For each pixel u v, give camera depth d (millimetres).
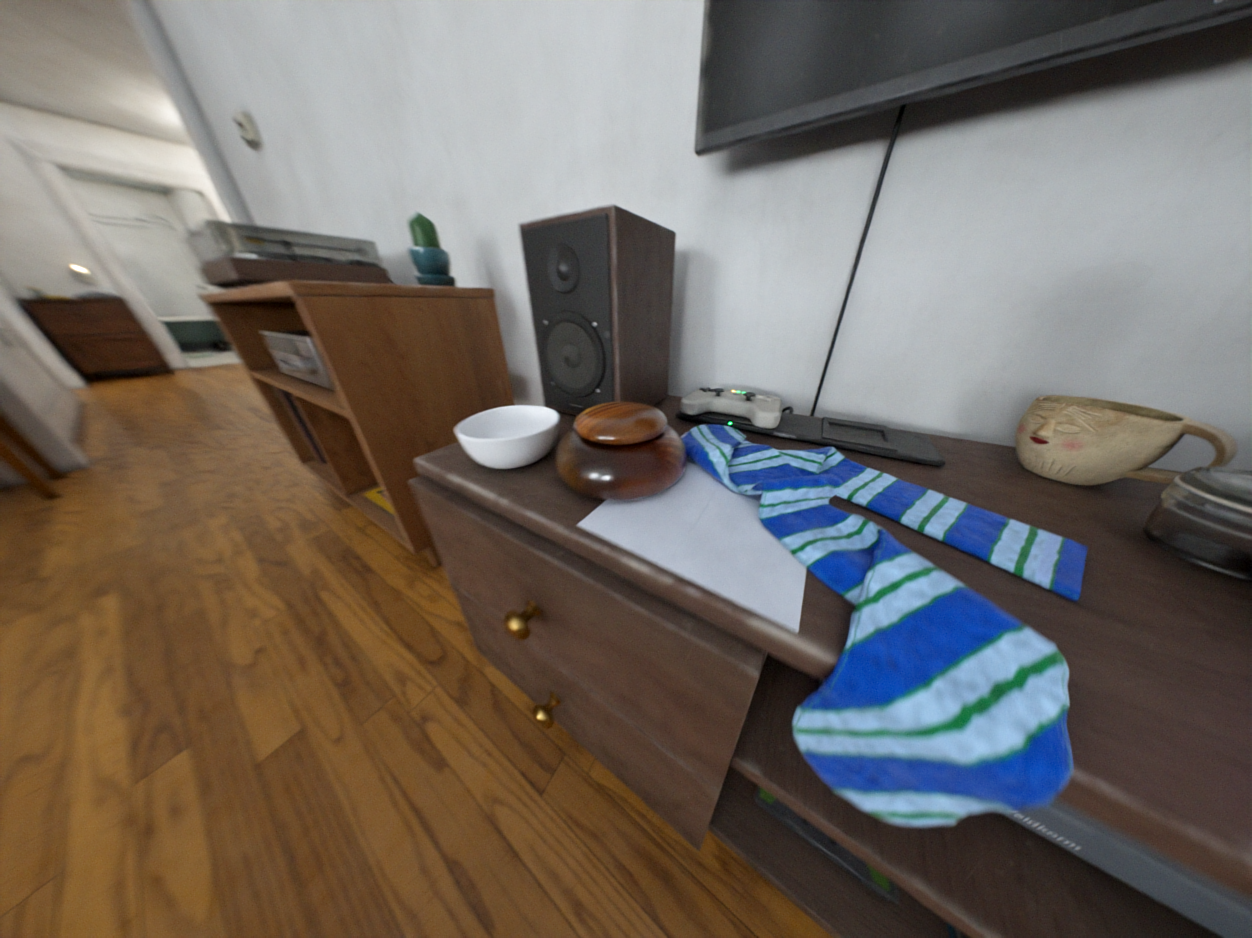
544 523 272
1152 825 115
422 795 466
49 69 2377
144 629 713
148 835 434
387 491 684
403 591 800
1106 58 307
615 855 414
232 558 912
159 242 4927
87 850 422
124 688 602
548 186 680
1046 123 338
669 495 303
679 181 544
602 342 422
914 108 381
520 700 577
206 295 866
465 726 542
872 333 485
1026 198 363
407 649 665
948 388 463
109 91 2624
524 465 352
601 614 252
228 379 3199
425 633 697
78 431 1878
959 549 234
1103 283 358
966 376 448
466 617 500
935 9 295
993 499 292
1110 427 275
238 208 1644
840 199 446
